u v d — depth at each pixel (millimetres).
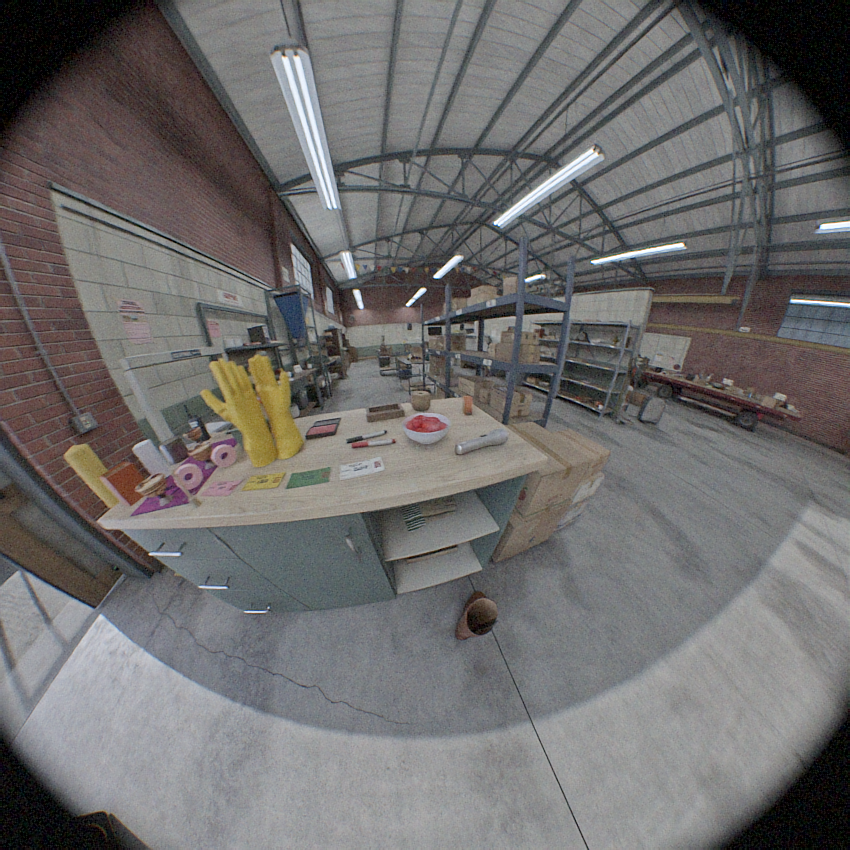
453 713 387
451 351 2158
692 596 462
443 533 680
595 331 2805
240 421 380
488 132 1911
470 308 1457
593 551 905
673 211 2013
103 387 502
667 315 4735
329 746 273
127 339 622
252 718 290
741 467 1100
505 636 624
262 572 449
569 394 3618
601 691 331
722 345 3087
